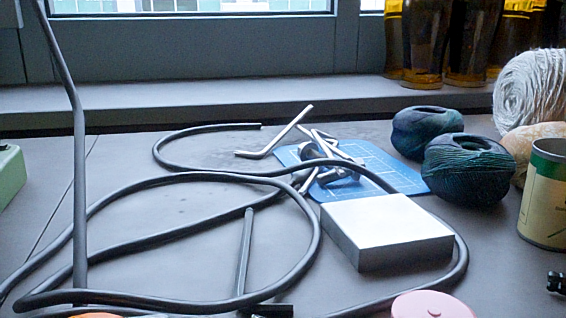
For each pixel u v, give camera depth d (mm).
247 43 898
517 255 377
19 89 816
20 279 345
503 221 430
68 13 845
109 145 632
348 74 940
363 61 948
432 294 310
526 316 309
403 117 568
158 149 602
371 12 934
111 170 549
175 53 882
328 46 926
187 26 869
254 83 861
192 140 651
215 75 908
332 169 541
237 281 332
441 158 447
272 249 386
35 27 827
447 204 463
